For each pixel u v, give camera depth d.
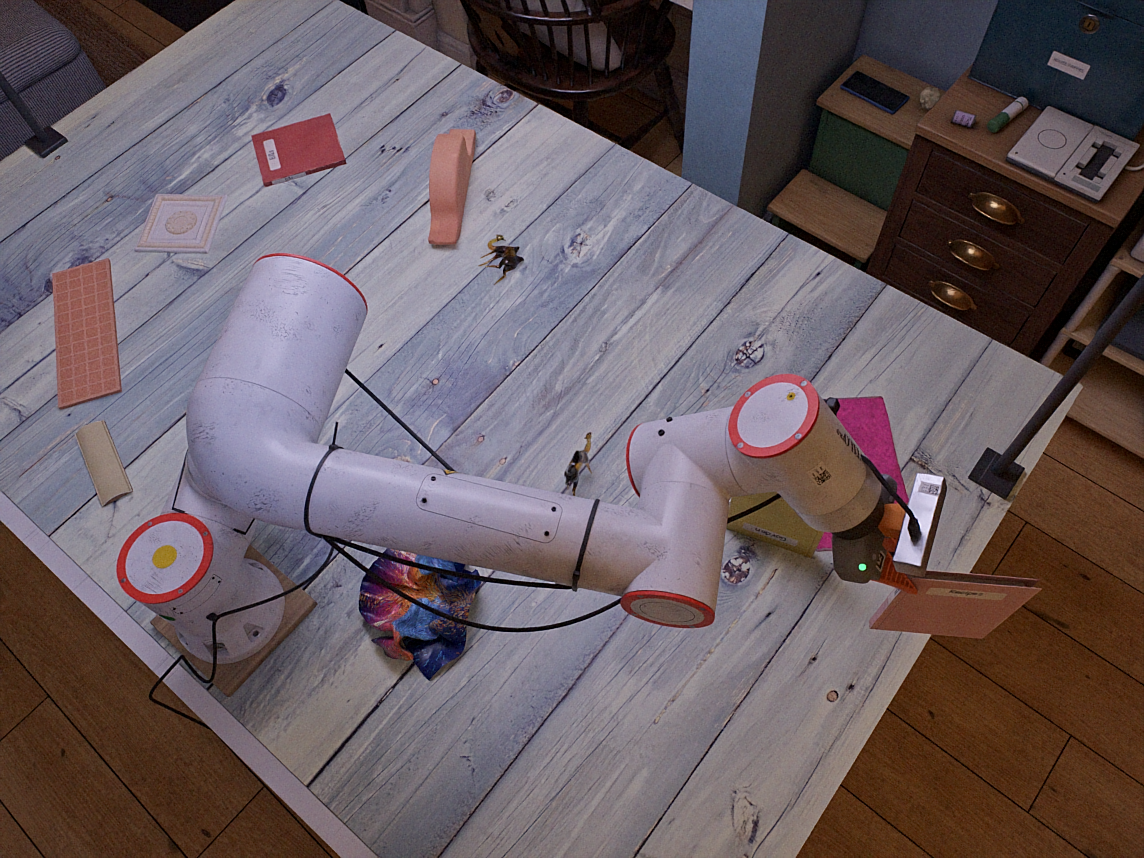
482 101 1.783
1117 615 1.943
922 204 1.891
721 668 1.204
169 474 1.394
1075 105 1.685
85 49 3.075
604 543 0.729
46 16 2.415
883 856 1.734
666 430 0.793
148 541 1.090
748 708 1.177
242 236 1.634
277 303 0.801
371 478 0.745
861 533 0.808
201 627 1.140
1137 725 1.830
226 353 0.779
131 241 1.642
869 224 2.226
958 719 1.852
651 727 1.171
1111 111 1.648
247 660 1.226
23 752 1.912
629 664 1.213
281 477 0.743
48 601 2.081
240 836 1.808
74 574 1.322
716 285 1.526
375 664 1.230
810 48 2.006
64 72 2.439
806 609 1.239
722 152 2.093
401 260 1.588
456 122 1.756
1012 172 1.672
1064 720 1.841
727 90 1.944
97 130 1.796
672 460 0.771
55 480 1.399
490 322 1.510
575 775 1.146
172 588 1.058
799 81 2.063
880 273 2.115
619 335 1.484
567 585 0.758
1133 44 1.542
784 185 2.386
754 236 1.575
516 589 1.274
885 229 2.006
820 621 1.229
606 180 1.659
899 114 2.088
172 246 1.618
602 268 1.556
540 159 1.695
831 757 1.142
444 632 1.218
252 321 0.792
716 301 1.509
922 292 2.069
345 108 1.792
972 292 1.967
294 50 1.889
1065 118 1.694
